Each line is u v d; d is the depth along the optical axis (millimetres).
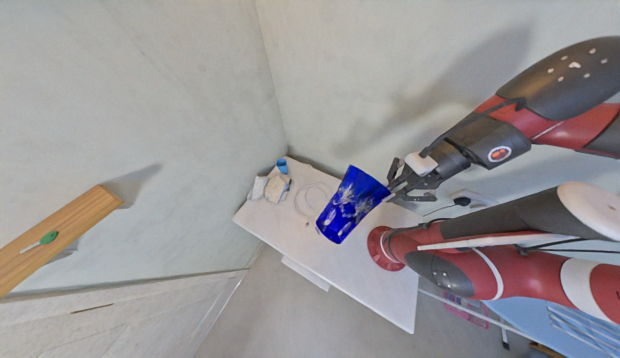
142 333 577
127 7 264
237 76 513
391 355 1050
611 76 150
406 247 443
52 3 206
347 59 469
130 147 342
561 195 182
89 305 375
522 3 267
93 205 289
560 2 251
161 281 546
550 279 289
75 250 322
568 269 275
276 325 1118
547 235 195
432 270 359
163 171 424
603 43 153
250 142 704
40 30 206
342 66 492
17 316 274
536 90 177
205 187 576
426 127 517
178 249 574
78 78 249
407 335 1110
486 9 289
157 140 383
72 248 319
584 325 525
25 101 216
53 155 255
